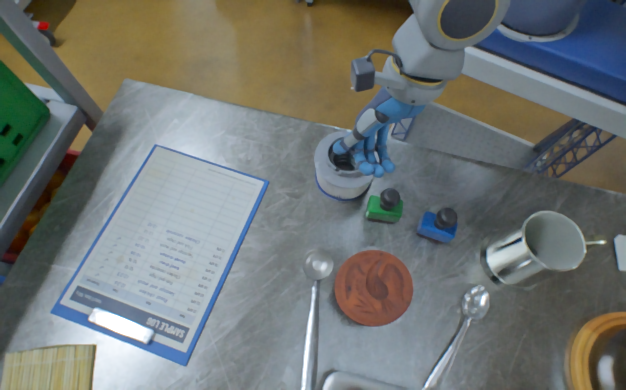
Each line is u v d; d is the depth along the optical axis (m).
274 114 0.737
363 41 1.962
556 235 0.577
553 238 0.586
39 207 0.951
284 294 0.599
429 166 0.702
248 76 1.842
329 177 0.611
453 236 0.602
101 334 0.566
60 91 0.707
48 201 0.965
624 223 0.670
